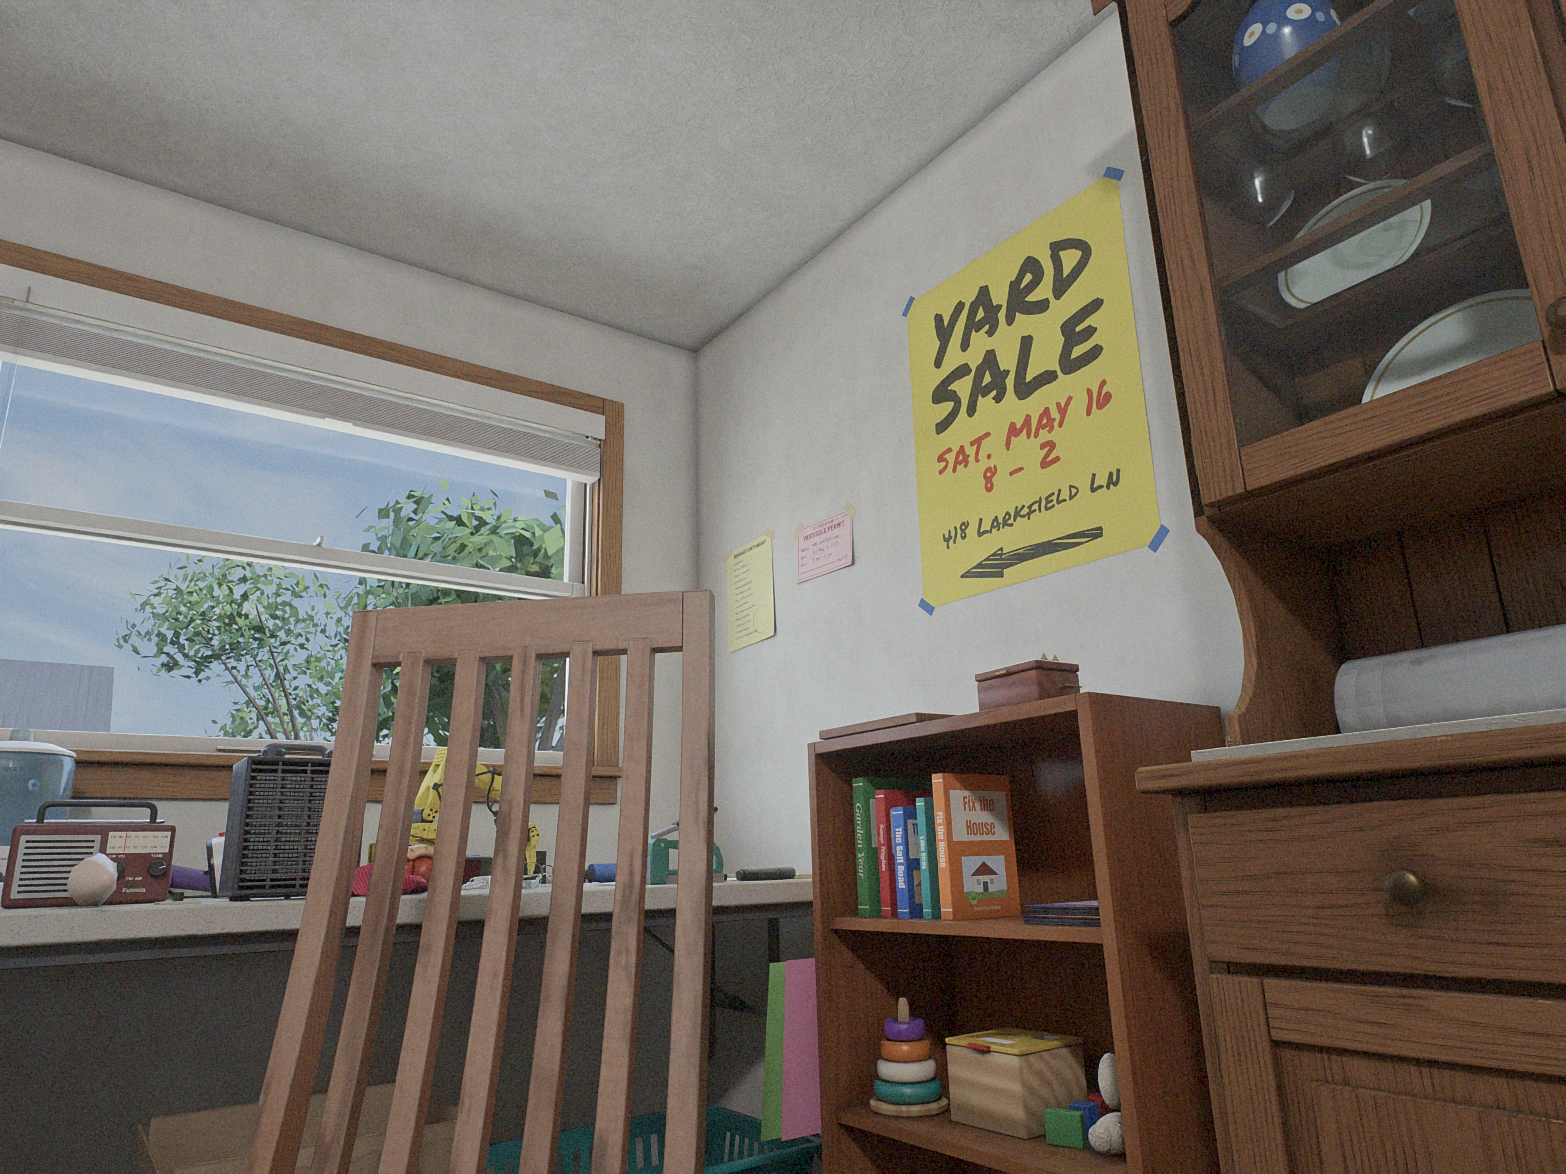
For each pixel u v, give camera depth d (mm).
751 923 2414
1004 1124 1460
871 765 1851
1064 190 1902
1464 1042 814
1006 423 1942
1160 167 1313
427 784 1851
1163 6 1345
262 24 1832
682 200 2350
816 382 2498
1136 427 1693
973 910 1563
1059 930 1323
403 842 1024
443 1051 2174
